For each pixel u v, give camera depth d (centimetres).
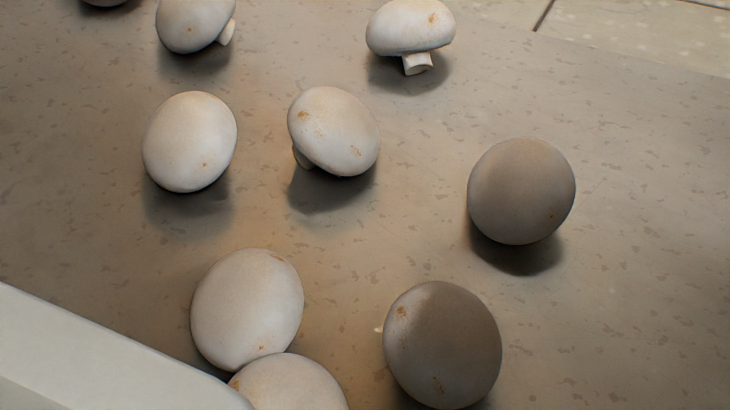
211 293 35.9
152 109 49.7
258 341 35.0
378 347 38.4
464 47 54.3
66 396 18.8
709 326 39.5
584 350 38.4
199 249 42.3
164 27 51.4
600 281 41.2
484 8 96.2
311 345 38.4
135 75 51.8
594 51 54.0
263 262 36.1
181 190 43.7
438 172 46.3
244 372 32.7
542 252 42.4
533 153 41.0
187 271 41.3
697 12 95.6
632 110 50.1
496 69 52.7
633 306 40.2
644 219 44.1
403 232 43.2
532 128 48.9
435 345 33.8
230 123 43.5
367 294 40.4
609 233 43.4
